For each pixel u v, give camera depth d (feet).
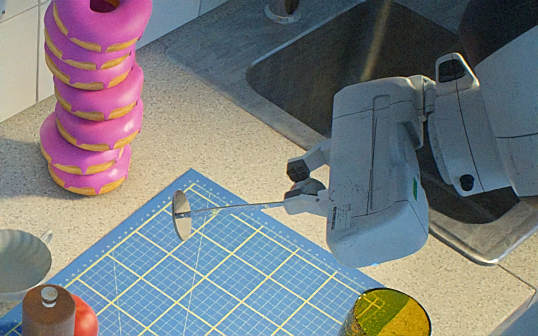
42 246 3.784
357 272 3.884
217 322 3.707
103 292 3.790
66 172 4.071
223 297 3.787
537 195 2.510
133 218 4.048
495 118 2.549
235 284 3.831
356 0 5.093
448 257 3.958
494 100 2.525
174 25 4.880
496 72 2.485
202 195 4.144
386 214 2.824
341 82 5.418
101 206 4.101
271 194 4.169
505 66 2.458
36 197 4.127
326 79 5.294
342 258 2.921
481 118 2.797
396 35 5.199
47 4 4.187
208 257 3.918
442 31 4.992
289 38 4.869
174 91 4.597
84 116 3.830
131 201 4.124
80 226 4.025
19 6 4.081
